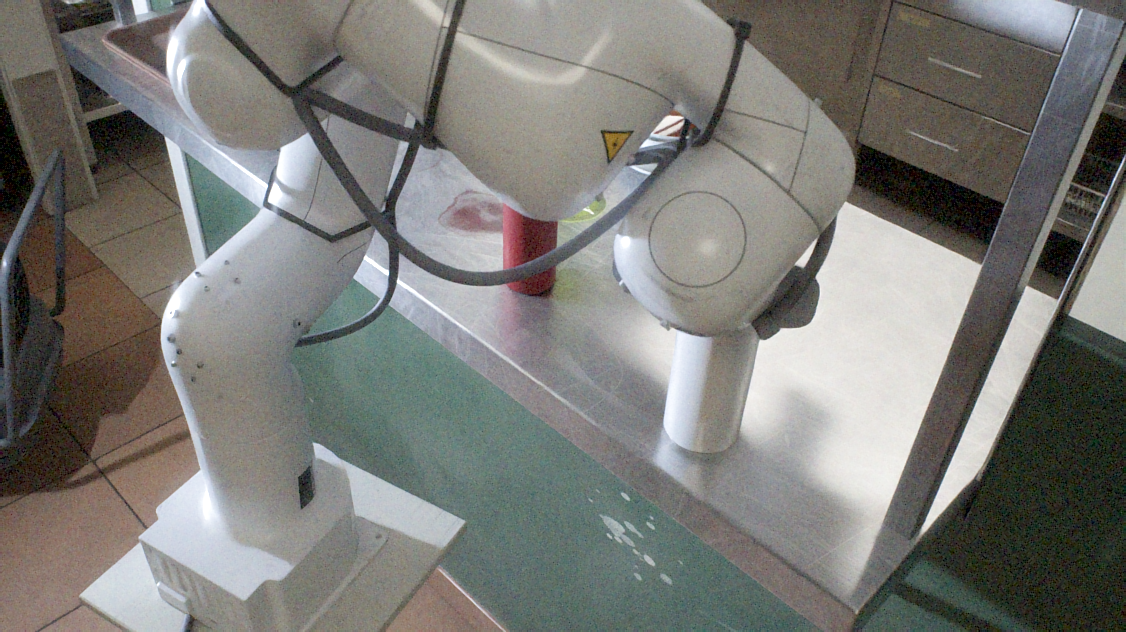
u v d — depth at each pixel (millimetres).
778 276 432
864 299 992
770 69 418
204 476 669
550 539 1391
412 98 420
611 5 403
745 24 411
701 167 427
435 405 1476
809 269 486
